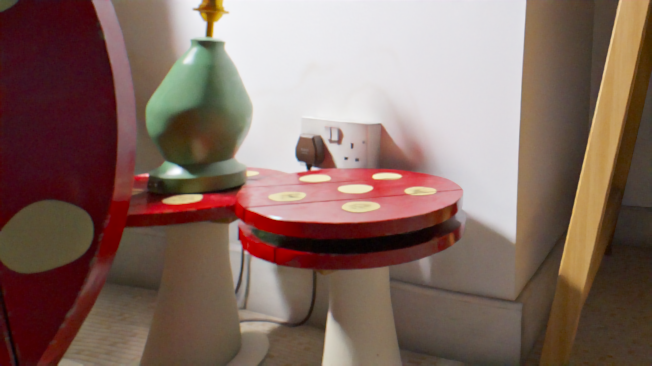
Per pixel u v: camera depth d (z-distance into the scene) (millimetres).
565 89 1001
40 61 313
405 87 721
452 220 558
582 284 633
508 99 693
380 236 474
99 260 315
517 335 658
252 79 774
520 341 657
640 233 1276
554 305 638
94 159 316
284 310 725
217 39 592
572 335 632
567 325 633
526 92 720
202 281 557
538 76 785
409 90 720
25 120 308
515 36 696
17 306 299
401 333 688
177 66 553
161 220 466
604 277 1053
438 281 699
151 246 779
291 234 402
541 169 825
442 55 713
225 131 569
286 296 725
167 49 814
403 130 718
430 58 716
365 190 538
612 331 801
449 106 708
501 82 696
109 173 317
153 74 817
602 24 1337
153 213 462
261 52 773
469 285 691
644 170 1300
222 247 586
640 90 1206
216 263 575
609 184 636
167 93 534
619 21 642
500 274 684
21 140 306
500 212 688
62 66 315
